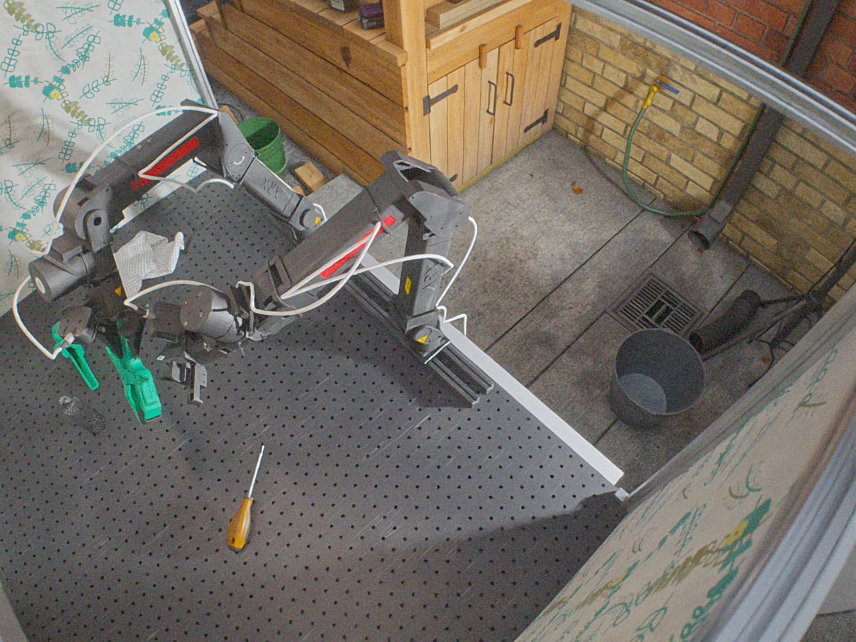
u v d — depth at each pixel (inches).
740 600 6.15
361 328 43.11
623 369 72.75
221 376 41.37
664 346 68.98
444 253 31.56
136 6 37.74
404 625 32.00
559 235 87.90
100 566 33.95
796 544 6.41
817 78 57.77
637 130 86.64
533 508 35.47
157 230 49.57
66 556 34.24
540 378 75.02
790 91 11.53
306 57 80.40
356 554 34.37
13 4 30.77
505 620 31.91
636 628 12.07
